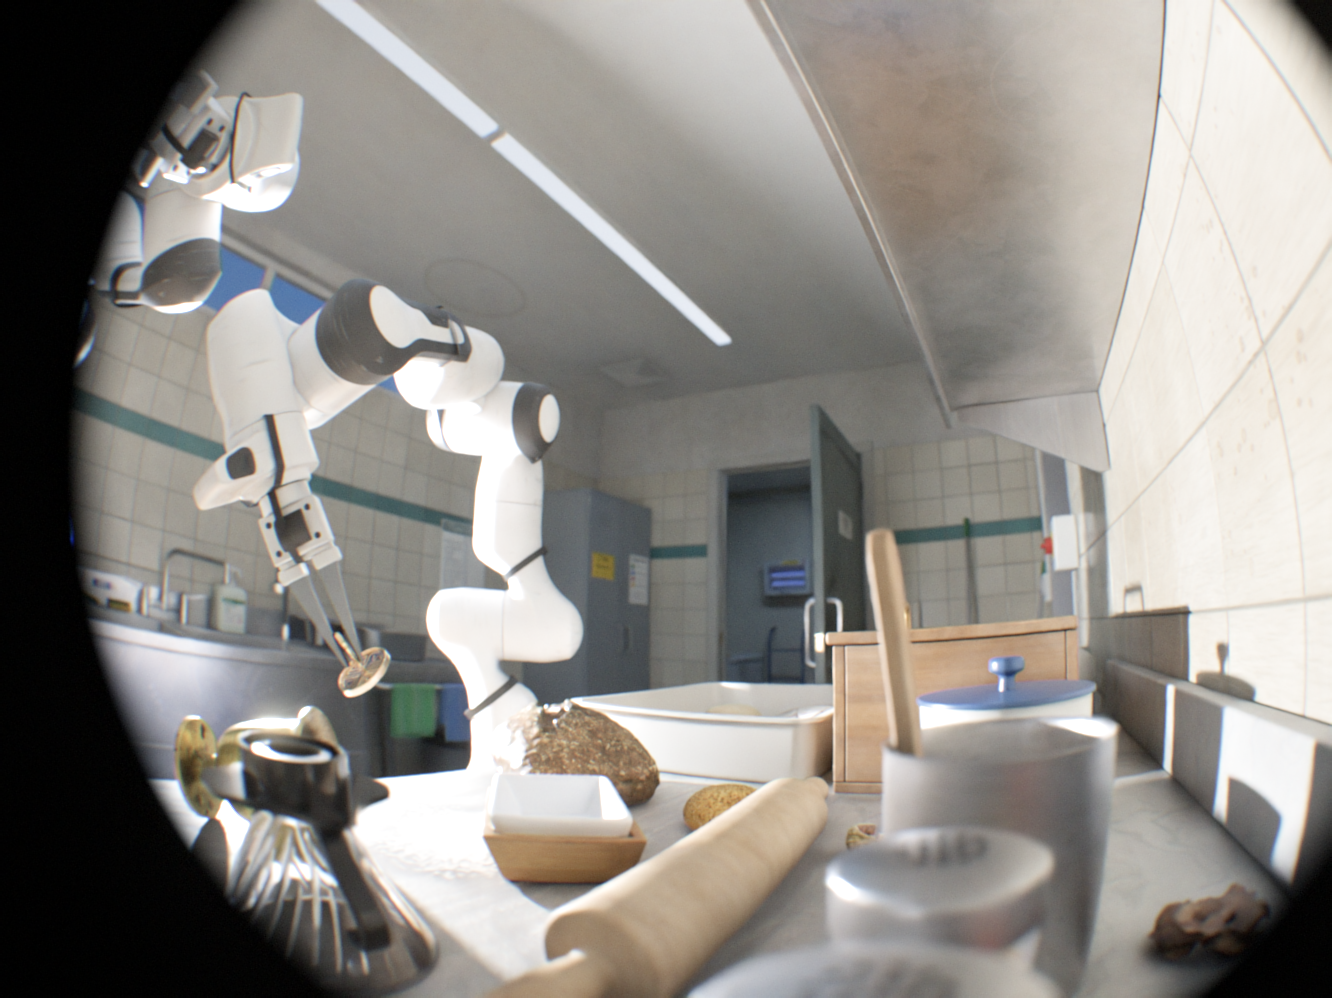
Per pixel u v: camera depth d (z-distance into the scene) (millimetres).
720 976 203
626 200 2082
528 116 1621
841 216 2200
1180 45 263
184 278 351
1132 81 329
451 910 229
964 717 384
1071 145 409
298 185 1675
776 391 3711
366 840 290
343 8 993
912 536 3199
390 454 2501
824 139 397
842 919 115
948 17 308
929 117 401
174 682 929
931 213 517
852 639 581
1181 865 236
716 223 2242
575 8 1246
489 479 906
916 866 120
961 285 634
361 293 454
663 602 3644
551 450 3625
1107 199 467
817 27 326
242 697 1133
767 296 2778
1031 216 507
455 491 2871
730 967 212
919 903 104
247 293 393
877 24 320
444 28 1217
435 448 2772
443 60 1329
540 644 893
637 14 1294
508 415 835
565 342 3165
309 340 446
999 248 562
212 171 299
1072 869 158
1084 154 417
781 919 267
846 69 361
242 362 379
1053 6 283
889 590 234
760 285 2685
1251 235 260
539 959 199
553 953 172
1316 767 163
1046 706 364
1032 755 241
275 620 1782
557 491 3314
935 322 718
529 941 215
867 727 556
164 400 1404
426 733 1687
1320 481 219
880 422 3421
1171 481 531
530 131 1687
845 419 3504
